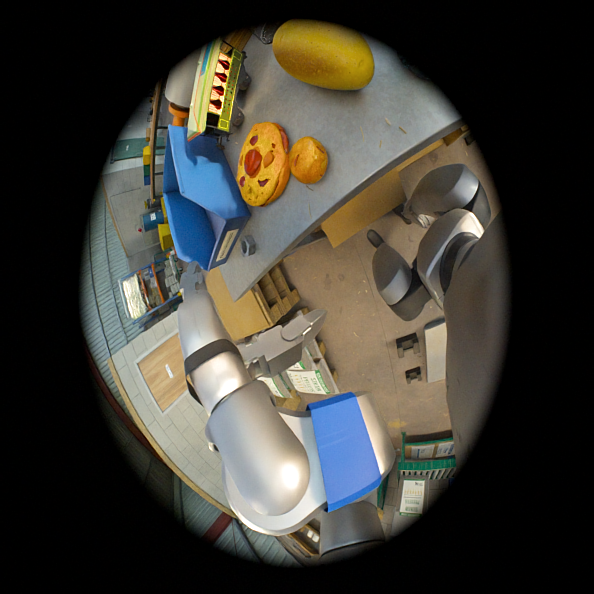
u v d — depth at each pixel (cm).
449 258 10.9
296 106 10.6
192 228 24.7
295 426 5.6
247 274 26.6
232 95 10.2
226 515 127.3
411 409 95.1
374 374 110.4
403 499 51.8
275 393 157.9
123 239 284.0
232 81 8.7
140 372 124.1
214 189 16.0
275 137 11.9
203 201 14.3
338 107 8.8
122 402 215.8
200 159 14.7
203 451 157.6
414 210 33.9
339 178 12.1
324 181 13.1
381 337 96.2
